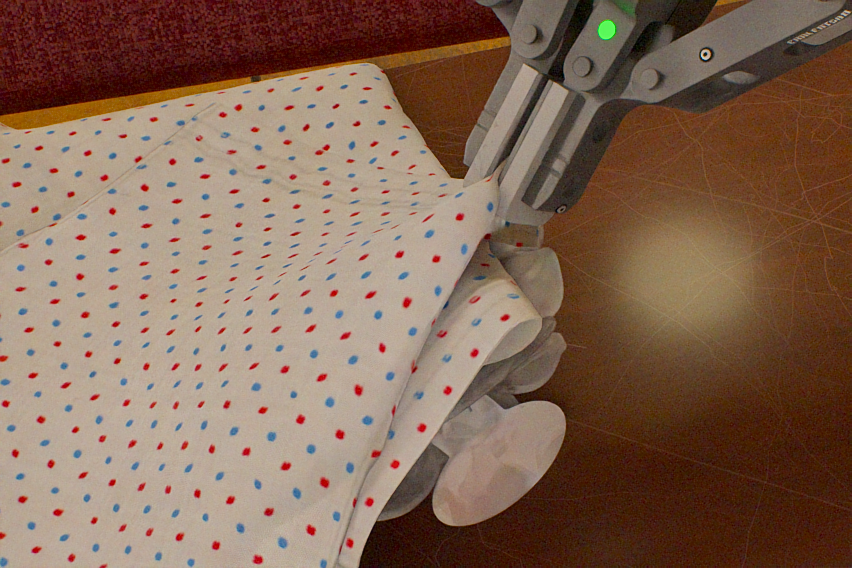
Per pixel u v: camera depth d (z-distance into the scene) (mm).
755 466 589
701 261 637
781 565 569
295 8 1020
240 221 639
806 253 635
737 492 585
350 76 691
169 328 609
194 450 567
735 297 627
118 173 678
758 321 621
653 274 636
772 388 605
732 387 607
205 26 1021
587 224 650
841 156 657
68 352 622
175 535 561
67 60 1026
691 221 647
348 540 545
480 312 547
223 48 1030
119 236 647
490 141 564
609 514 584
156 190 654
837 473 585
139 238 645
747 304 625
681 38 533
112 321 624
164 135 686
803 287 627
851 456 588
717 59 527
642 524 581
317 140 675
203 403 573
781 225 642
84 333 625
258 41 1029
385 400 545
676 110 676
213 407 568
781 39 518
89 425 602
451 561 580
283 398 556
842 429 594
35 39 1017
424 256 555
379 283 558
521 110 559
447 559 581
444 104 688
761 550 572
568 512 586
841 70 680
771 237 640
